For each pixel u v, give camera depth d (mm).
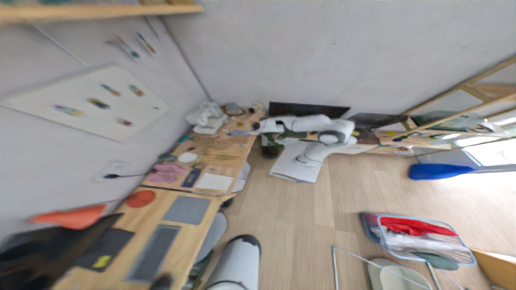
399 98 1004
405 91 934
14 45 346
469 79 792
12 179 394
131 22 565
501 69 692
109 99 555
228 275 654
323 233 1137
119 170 667
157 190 761
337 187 1425
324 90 1015
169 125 908
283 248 1067
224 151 945
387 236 952
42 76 397
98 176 590
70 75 446
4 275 338
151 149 822
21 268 361
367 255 1037
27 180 419
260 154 1740
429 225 1090
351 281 939
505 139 1000
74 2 396
